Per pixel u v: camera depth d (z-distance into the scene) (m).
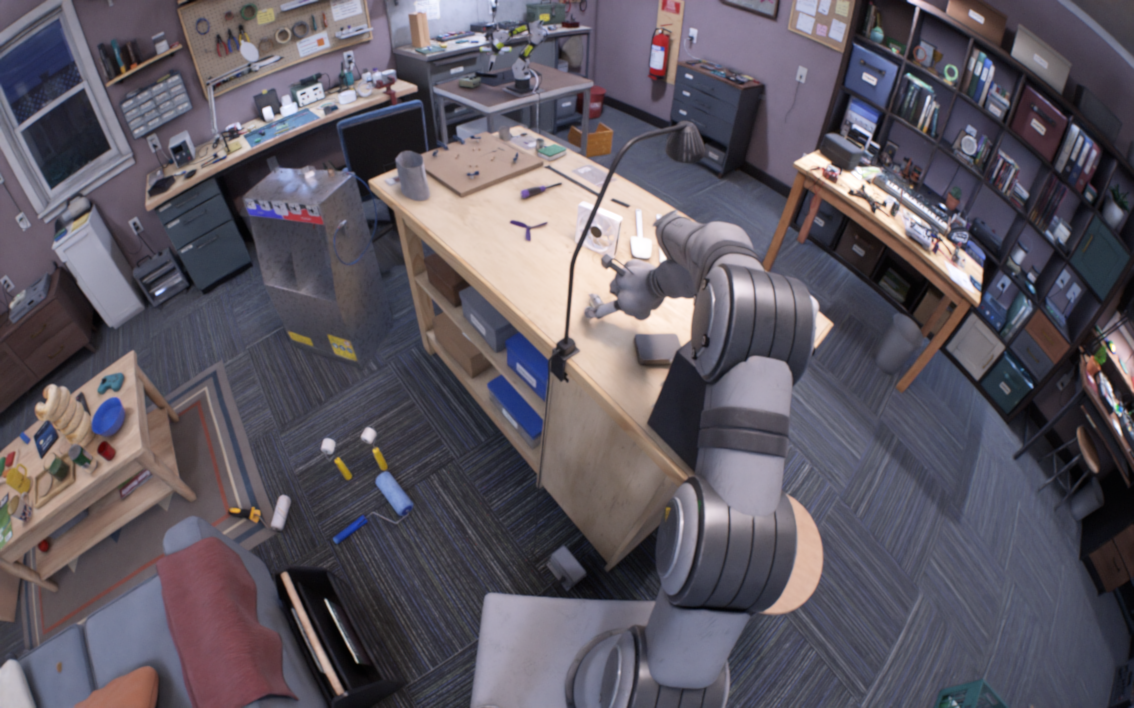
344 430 1.901
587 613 0.596
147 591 1.084
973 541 1.193
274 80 2.416
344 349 2.016
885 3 1.328
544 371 1.275
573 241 1.176
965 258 1.324
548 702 0.526
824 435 1.671
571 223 1.228
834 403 1.761
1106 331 0.653
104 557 1.556
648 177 3.012
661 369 0.901
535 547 1.547
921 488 1.423
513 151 1.493
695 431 0.704
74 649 0.936
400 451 1.822
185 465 1.837
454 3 2.688
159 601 1.064
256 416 1.979
